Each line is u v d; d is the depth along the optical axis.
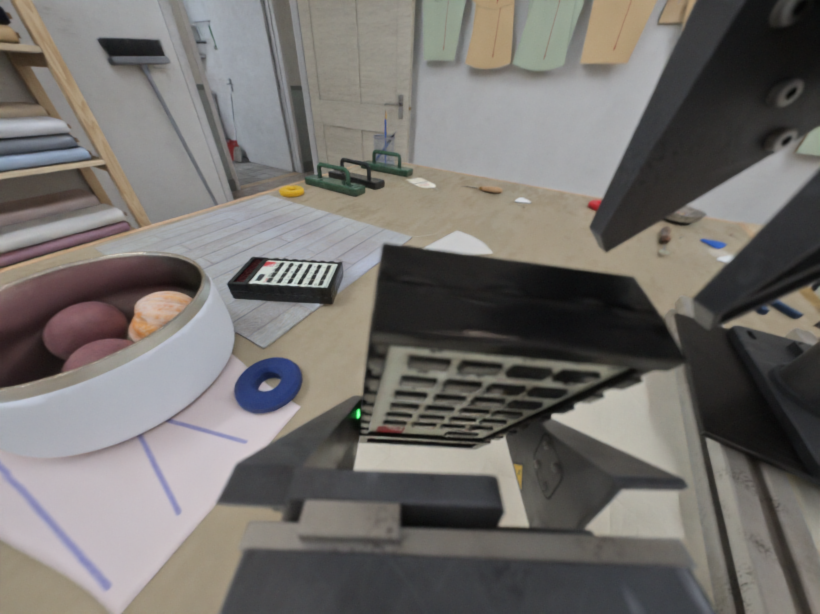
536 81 1.803
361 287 0.458
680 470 0.255
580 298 0.075
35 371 0.280
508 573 0.059
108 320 0.283
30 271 0.455
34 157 1.078
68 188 1.467
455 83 2.029
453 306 0.067
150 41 1.504
